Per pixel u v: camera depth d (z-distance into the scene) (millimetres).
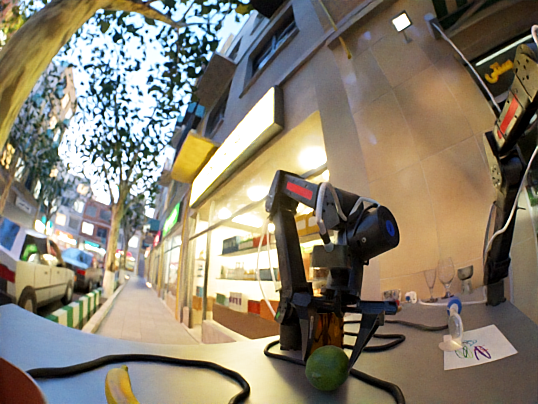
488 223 289
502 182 209
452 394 87
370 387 176
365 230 262
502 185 211
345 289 245
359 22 1522
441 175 857
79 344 170
